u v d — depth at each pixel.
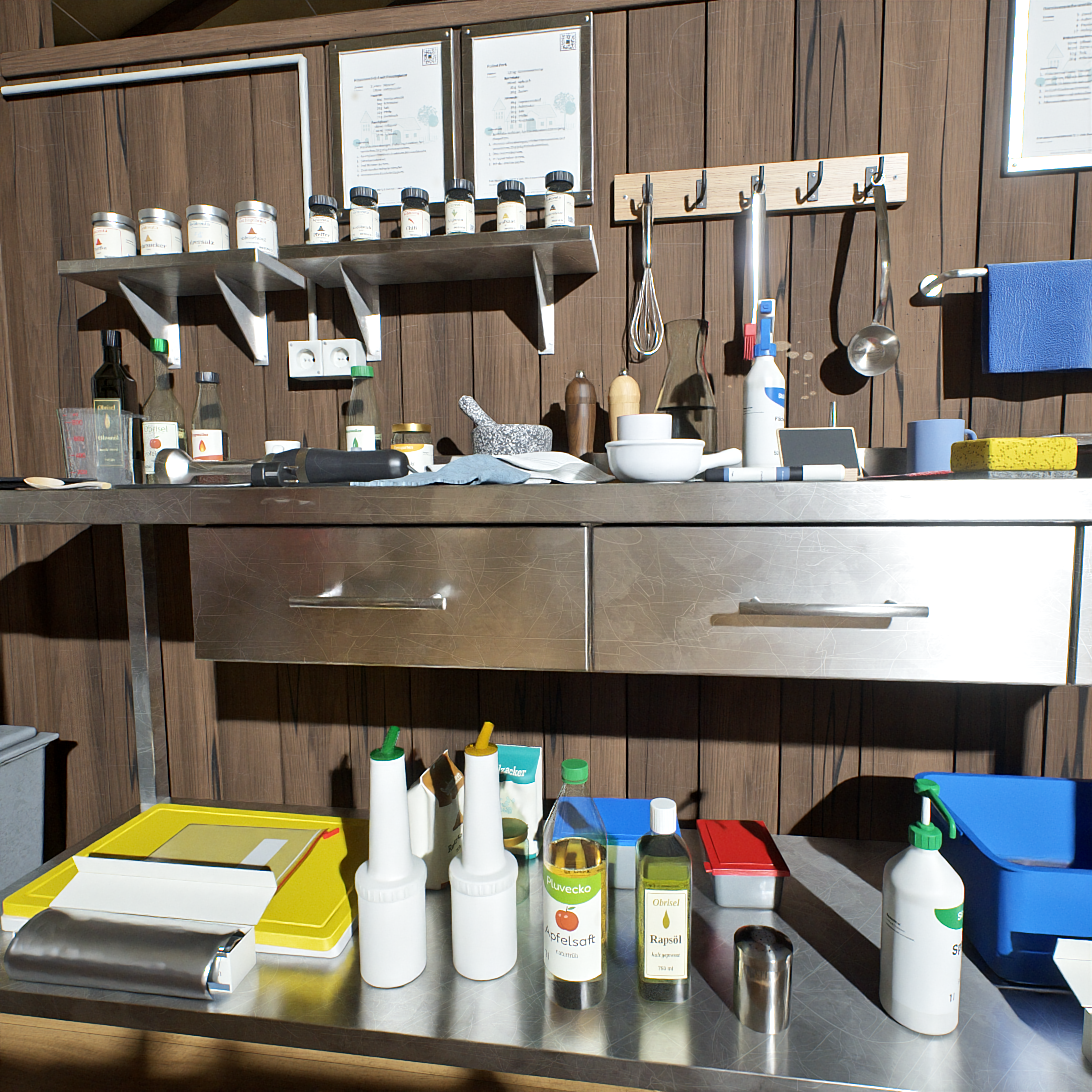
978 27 1.145
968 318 1.186
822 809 1.297
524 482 0.836
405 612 0.742
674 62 1.217
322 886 1.043
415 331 1.329
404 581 0.739
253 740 1.461
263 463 0.920
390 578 0.741
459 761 1.396
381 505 0.723
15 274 1.435
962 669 0.663
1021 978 0.875
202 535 0.769
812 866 1.155
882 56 1.173
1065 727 1.220
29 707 1.489
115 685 1.498
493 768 0.898
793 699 1.287
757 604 0.646
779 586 0.682
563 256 1.177
